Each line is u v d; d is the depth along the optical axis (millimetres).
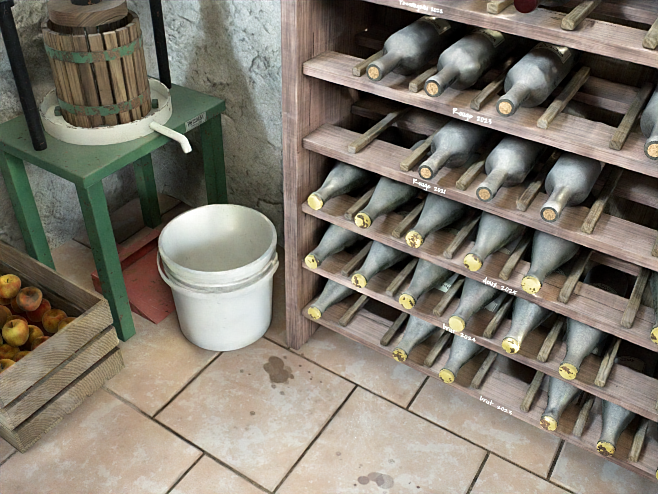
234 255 1662
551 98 1179
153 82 1532
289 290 1444
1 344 1401
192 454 1315
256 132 1700
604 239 980
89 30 1419
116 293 1465
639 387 1132
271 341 1585
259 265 1412
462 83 1016
